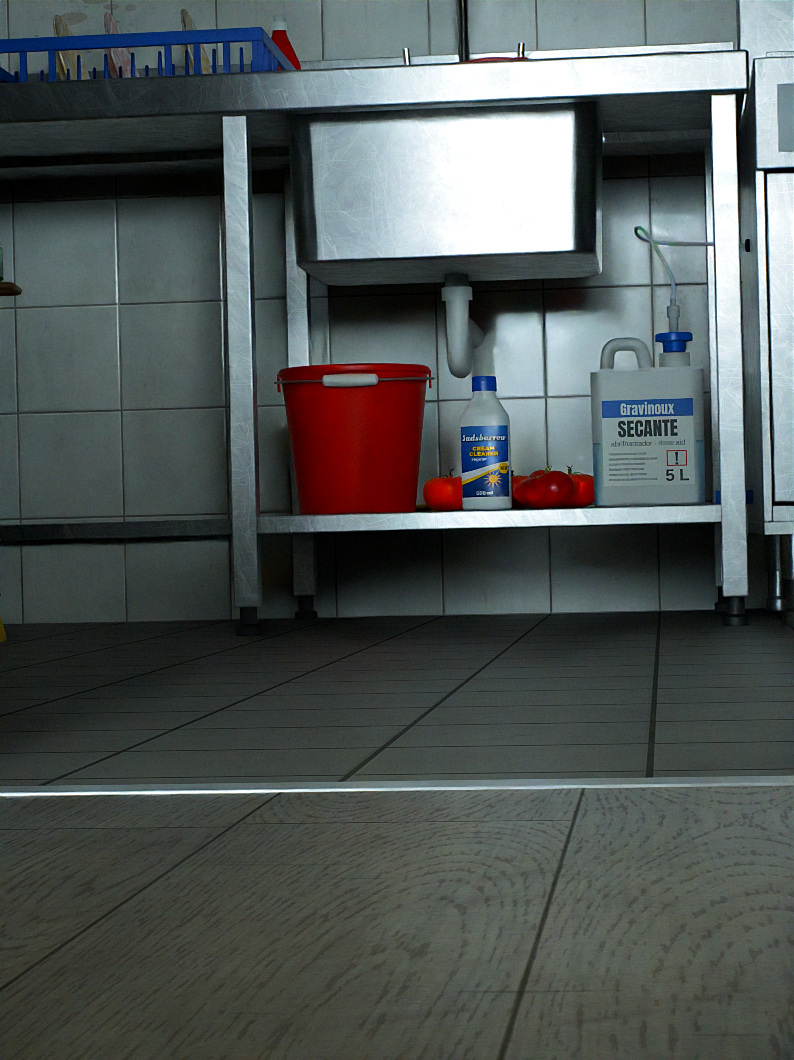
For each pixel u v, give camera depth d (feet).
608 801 4.720
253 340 12.738
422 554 14.895
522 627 12.884
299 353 14.737
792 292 12.255
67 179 15.131
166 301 15.065
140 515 15.086
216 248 15.030
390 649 10.884
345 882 3.723
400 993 2.823
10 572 15.177
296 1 14.972
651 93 12.386
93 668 9.927
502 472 12.793
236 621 14.787
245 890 3.666
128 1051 2.543
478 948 3.111
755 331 12.813
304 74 12.576
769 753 5.608
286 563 14.987
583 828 4.311
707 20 14.699
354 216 12.889
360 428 12.852
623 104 13.278
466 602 14.867
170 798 4.969
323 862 3.954
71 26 15.126
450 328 13.632
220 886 3.714
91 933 3.304
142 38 12.837
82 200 15.121
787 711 6.819
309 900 3.551
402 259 12.883
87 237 15.118
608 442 12.743
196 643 11.957
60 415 15.140
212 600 15.038
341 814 4.615
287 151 14.443
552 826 4.351
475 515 12.574
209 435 15.038
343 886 3.682
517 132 12.782
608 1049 2.495
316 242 12.917
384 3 14.913
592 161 12.814
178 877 3.822
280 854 4.065
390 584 14.917
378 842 4.189
